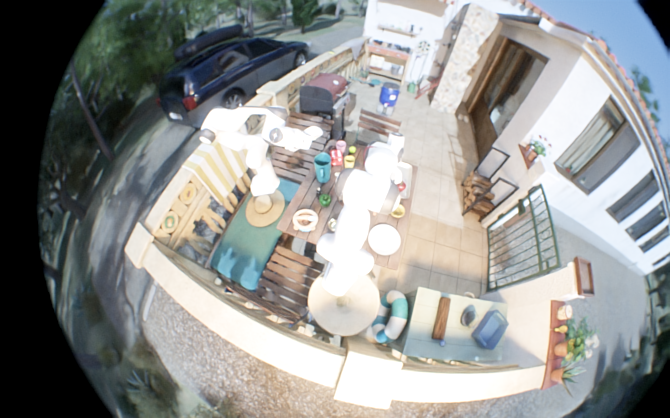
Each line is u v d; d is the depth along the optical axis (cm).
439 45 337.2
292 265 130.1
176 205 93.6
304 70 194.4
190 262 109.5
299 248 183.4
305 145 86.6
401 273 186.5
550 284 97.3
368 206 61.3
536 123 156.7
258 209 149.8
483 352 106.1
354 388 56.8
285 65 400.4
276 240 149.9
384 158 61.7
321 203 122.8
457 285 186.7
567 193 205.2
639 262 208.6
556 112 134.3
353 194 59.8
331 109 193.0
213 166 118.5
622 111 76.0
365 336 149.7
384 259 116.9
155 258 65.1
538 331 88.9
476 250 212.5
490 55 301.1
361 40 310.6
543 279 106.3
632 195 152.2
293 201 127.7
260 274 133.0
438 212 233.1
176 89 203.5
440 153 294.3
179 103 202.3
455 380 63.4
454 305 125.4
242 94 338.7
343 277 96.9
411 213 226.0
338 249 69.6
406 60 357.3
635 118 63.4
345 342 113.0
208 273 133.9
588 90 93.3
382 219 131.4
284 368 58.5
